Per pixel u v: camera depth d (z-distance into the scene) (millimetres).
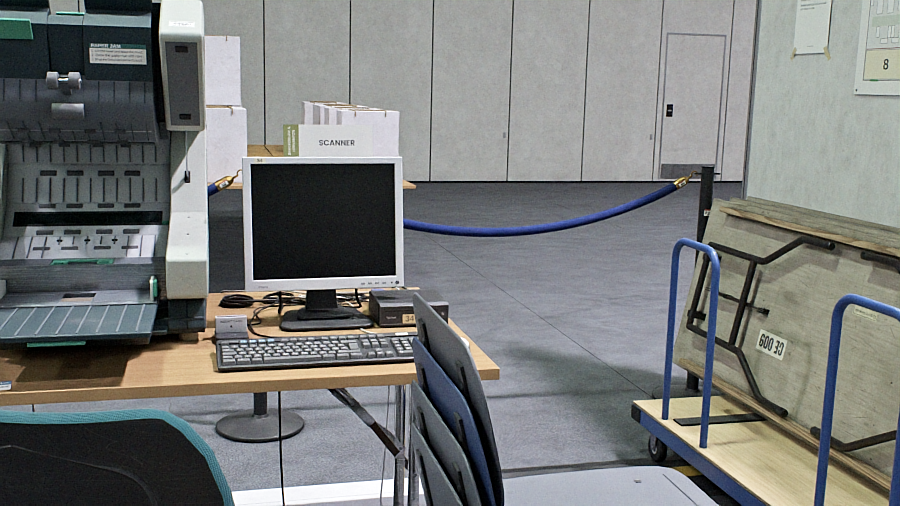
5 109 1902
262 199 2189
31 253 2113
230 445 3404
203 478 882
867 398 2759
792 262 3215
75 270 2070
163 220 2260
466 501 1196
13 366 1871
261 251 2197
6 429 861
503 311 5552
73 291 2070
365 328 2230
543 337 4992
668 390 3177
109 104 1942
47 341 1721
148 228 2239
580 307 5703
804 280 3135
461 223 9102
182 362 1925
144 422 863
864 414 2758
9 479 880
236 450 3359
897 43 3086
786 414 3037
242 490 3031
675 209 10608
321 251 2231
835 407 2880
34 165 2239
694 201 11438
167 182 2303
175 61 1929
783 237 3289
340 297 2470
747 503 2667
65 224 2200
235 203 10179
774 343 3224
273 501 2853
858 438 2763
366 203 2249
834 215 3279
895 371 2675
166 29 1878
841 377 2880
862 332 2830
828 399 2333
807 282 3119
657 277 6686
